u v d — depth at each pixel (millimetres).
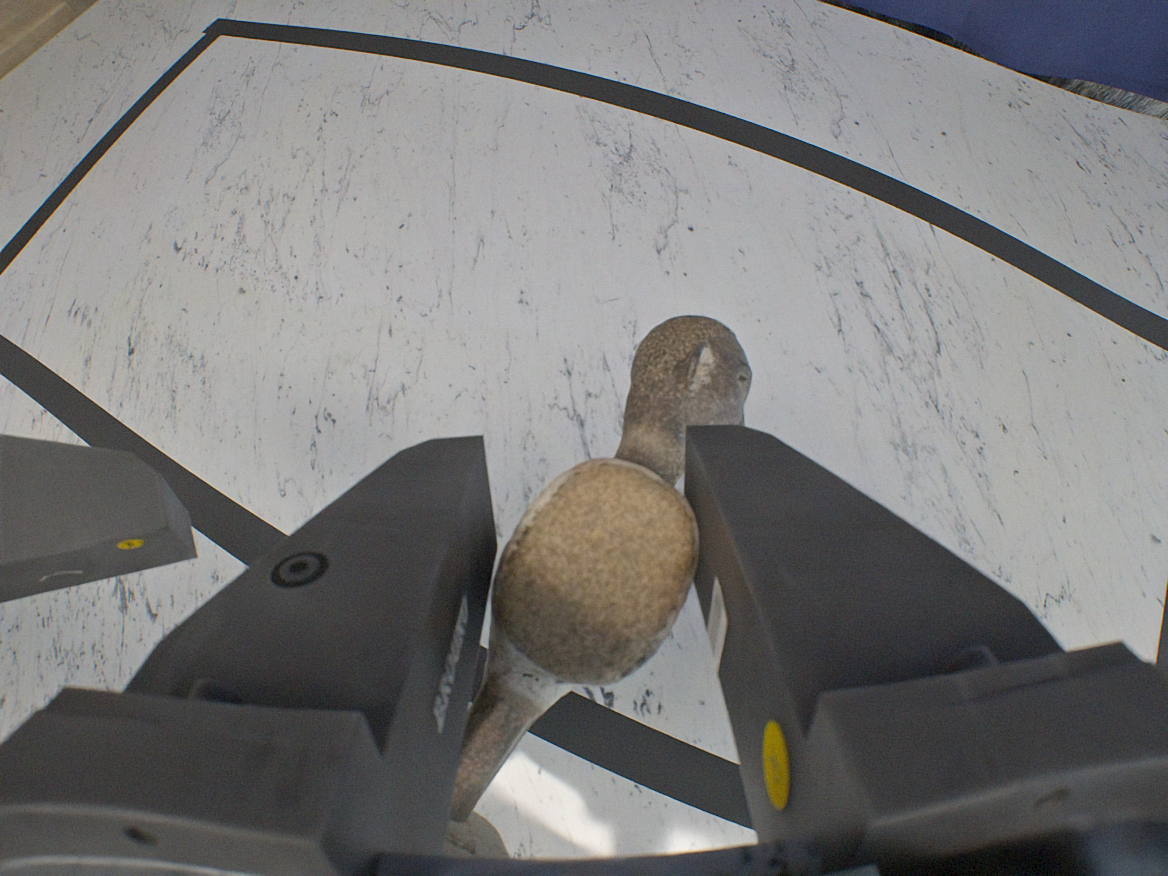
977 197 331
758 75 377
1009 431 279
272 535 290
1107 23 332
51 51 500
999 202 329
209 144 405
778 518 82
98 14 518
